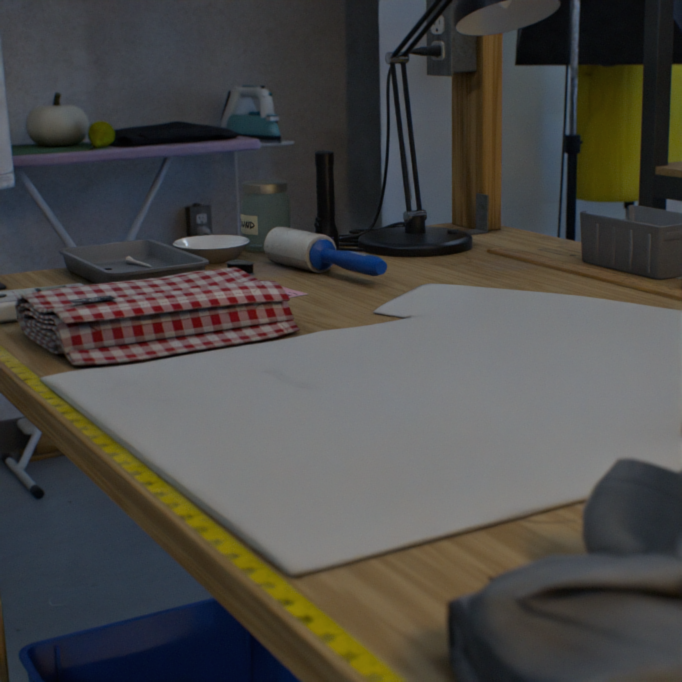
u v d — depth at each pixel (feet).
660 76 5.931
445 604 2.379
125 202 12.086
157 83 11.999
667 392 3.619
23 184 10.646
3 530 10.169
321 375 3.876
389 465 3.082
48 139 10.735
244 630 6.174
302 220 13.069
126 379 3.880
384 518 2.757
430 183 12.378
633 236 5.281
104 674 5.853
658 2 5.841
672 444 3.185
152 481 3.051
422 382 3.776
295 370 3.938
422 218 6.033
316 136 12.948
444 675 2.122
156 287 4.622
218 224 12.612
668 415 3.412
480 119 6.350
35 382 3.923
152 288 4.609
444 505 2.823
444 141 12.357
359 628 2.293
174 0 11.913
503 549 2.618
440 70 6.298
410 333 4.365
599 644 1.912
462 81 6.442
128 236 11.409
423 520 2.745
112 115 11.847
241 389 3.748
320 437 3.301
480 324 4.468
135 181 12.092
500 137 6.408
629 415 3.420
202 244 6.012
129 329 4.222
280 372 3.920
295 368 3.961
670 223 5.519
